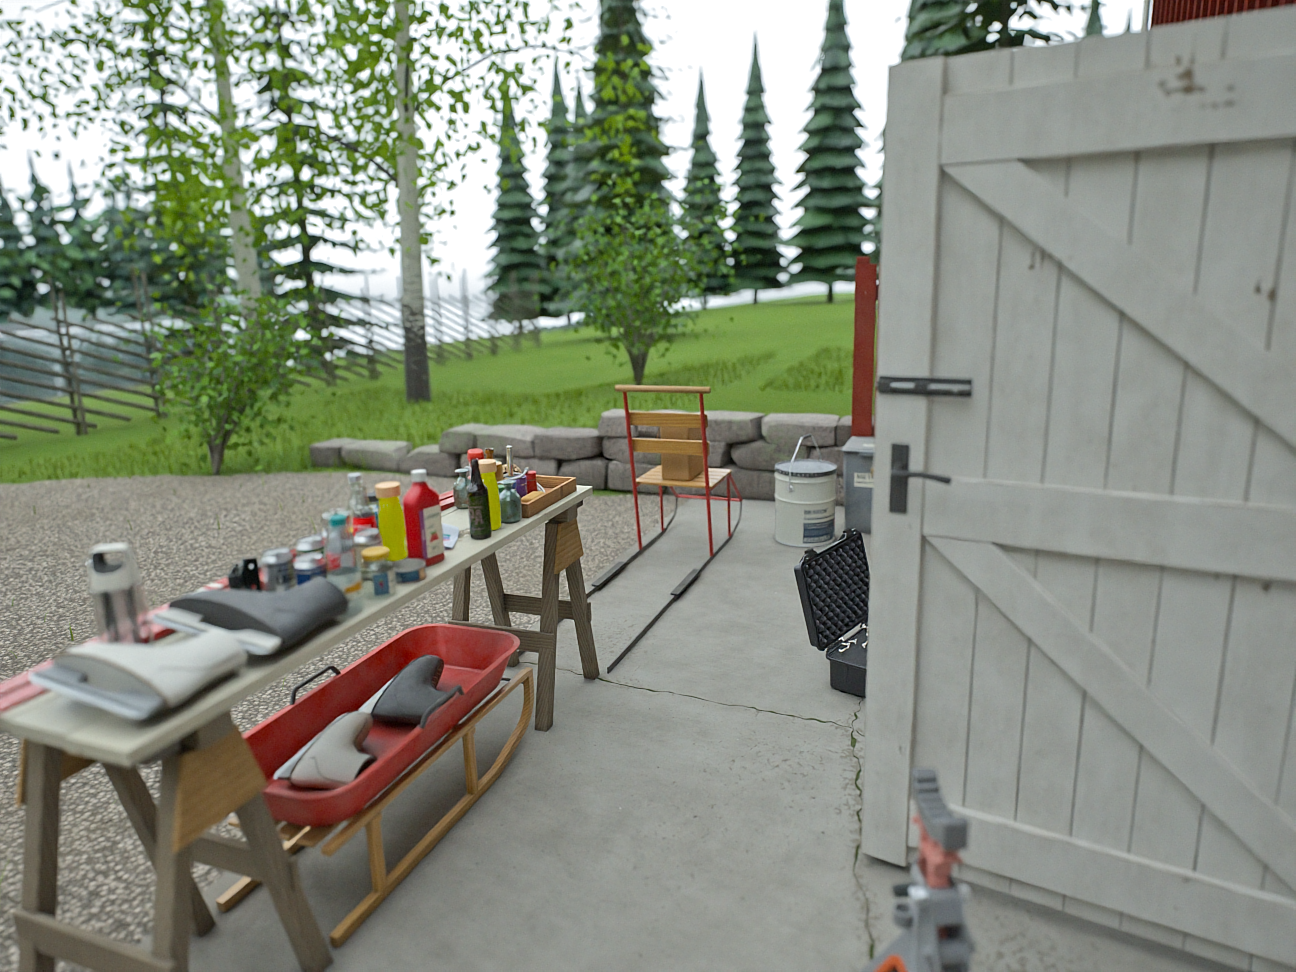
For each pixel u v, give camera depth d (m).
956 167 1.630
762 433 5.296
